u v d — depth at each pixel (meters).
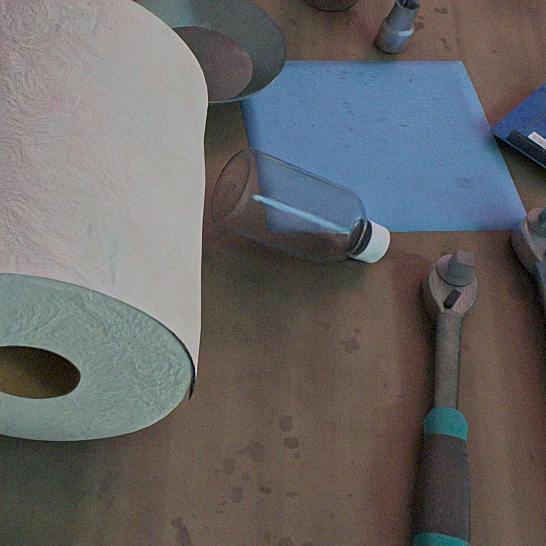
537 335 0.624
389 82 0.758
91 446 0.558
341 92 0.747
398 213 0.678
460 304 0.611
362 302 0.631
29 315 0.425
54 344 0.447
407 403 0.588
